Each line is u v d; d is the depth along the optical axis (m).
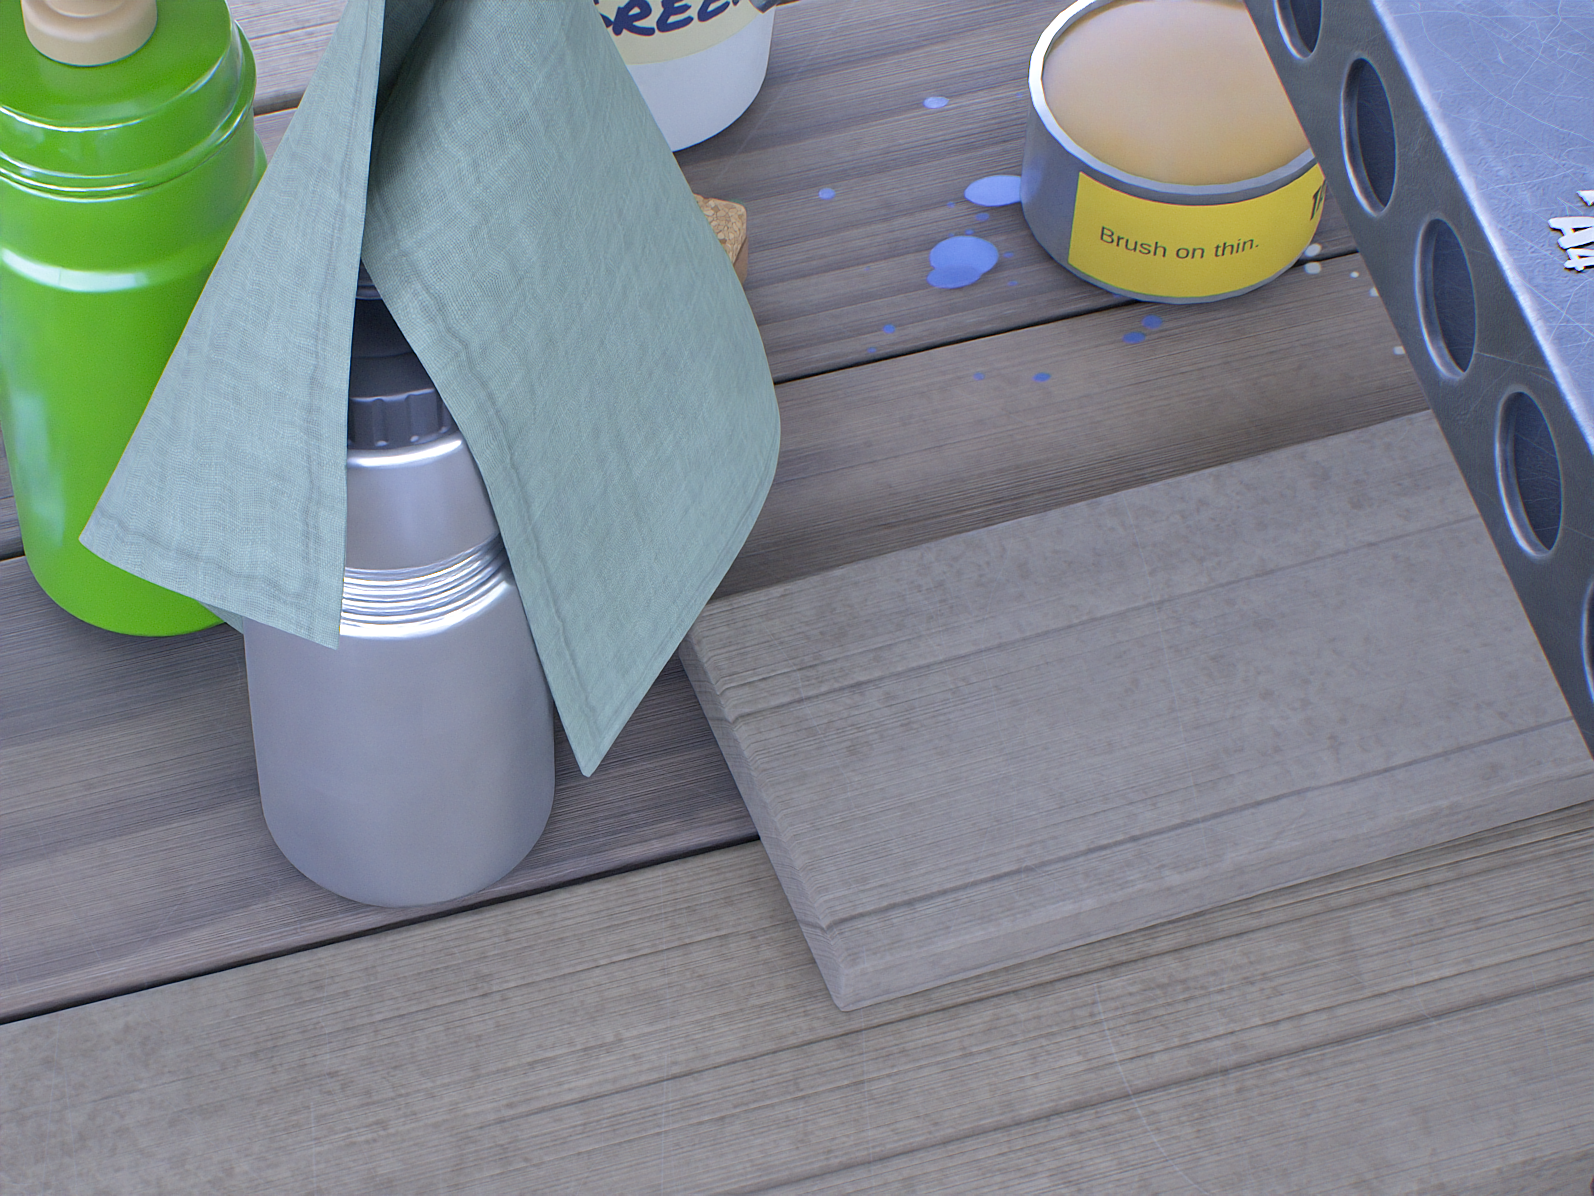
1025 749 0.981
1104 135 1.073
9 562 1.051
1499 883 0.979
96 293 0.923
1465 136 0.437
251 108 0.924
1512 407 0.433
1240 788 0.972
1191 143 1.071
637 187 0.877
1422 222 0.447
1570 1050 0.950
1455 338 0.459
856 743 0.983
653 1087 0.949
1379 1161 0.932
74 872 0.989
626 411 0.914
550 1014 0.962
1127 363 1.084
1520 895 0.977
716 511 0.988
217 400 0.849
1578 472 0.414
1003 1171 0.933
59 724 1.017
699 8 1.086
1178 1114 0.941
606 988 0.966
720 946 0.972
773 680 0.995
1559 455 0.418
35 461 0.985
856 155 1.135
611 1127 0.942
